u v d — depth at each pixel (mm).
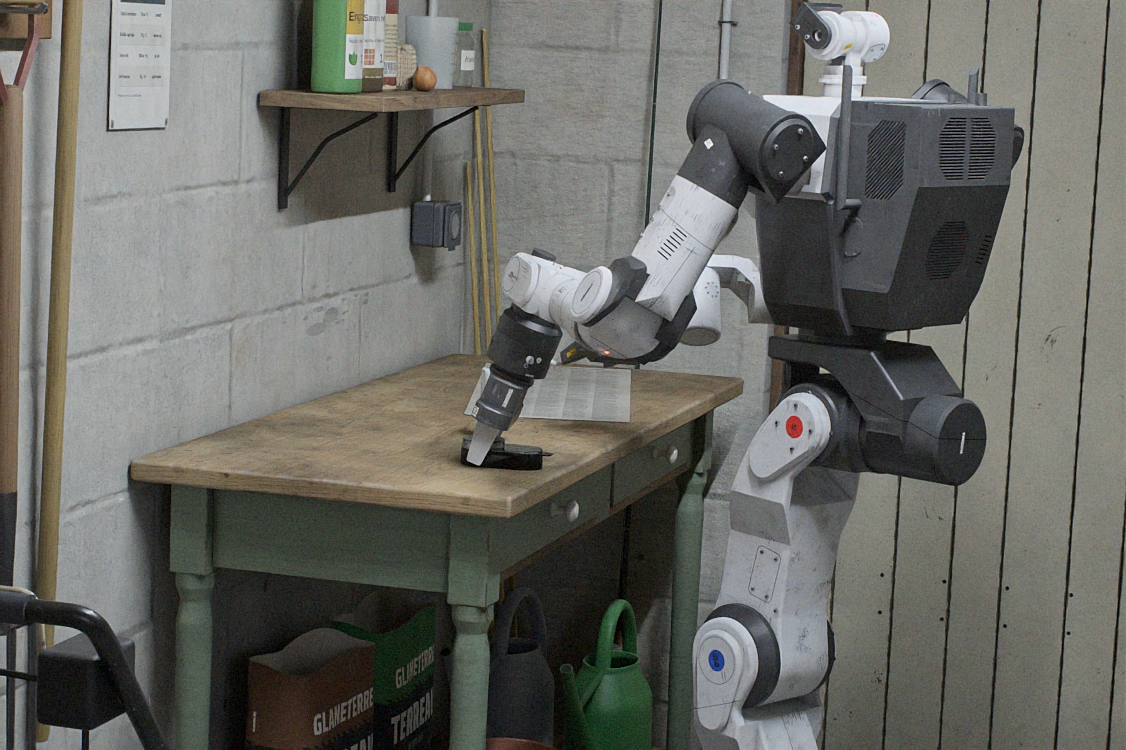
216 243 3807
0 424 3123
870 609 4873
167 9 3583
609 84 4821
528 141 4882
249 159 3899
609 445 3871
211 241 3790
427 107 4013
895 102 3340
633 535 4915
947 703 4850
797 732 3647
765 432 3509
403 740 4098
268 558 3607
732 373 4818
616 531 4924
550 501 3793
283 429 3886
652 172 4817
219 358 3850
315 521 3579
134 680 2411
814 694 3700
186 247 3712
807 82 4791
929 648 4848
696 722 3630
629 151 4825
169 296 3673
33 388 3323
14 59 3211
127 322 3560
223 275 3840
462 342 4881
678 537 4628
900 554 4843
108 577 3562
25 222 3272
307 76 4078
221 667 3953
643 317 3342
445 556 3527
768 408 4853
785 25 4725
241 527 3614
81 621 2336
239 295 3901
